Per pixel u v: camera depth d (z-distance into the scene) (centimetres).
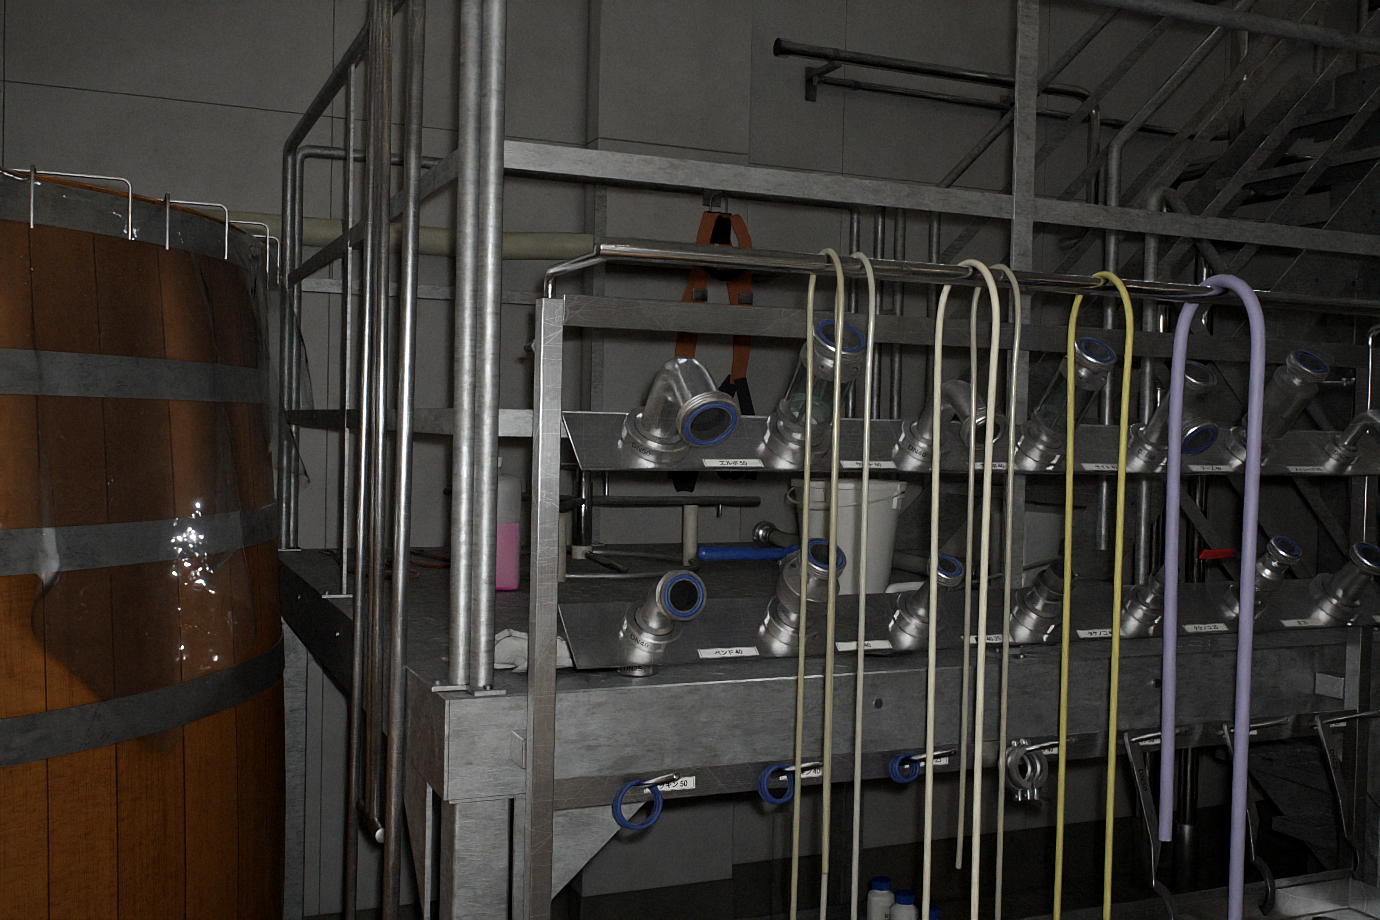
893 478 432.8
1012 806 543.3
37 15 393.3
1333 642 252.2
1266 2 584.0
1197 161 526.2
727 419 165.4
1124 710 231.2
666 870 468.2
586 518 348.4
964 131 523.7
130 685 198.3
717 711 200.1
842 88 495.9
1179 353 197.8
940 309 179.5
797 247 496.0
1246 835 593.9
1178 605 218.4
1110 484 354.5
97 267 196.8
